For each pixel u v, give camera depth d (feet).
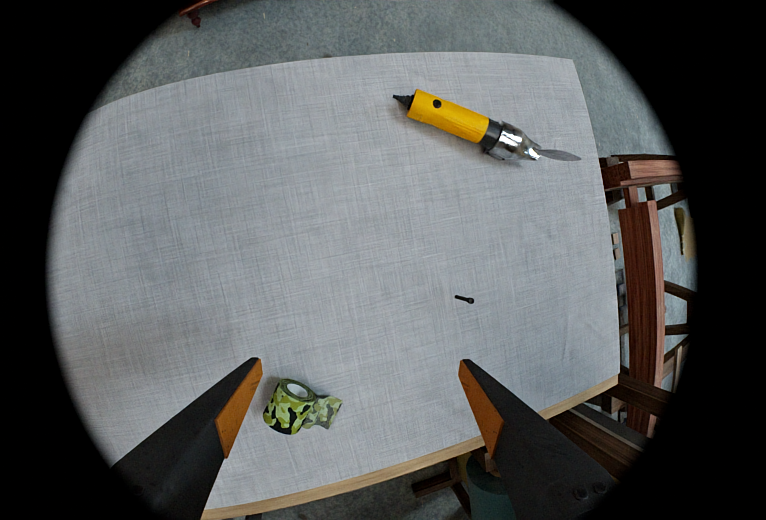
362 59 1.303
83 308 1.123
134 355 1.179
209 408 0.326
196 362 1.234
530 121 1.486
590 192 1.584
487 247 1.468
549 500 0.220
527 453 0.270
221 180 1.219
